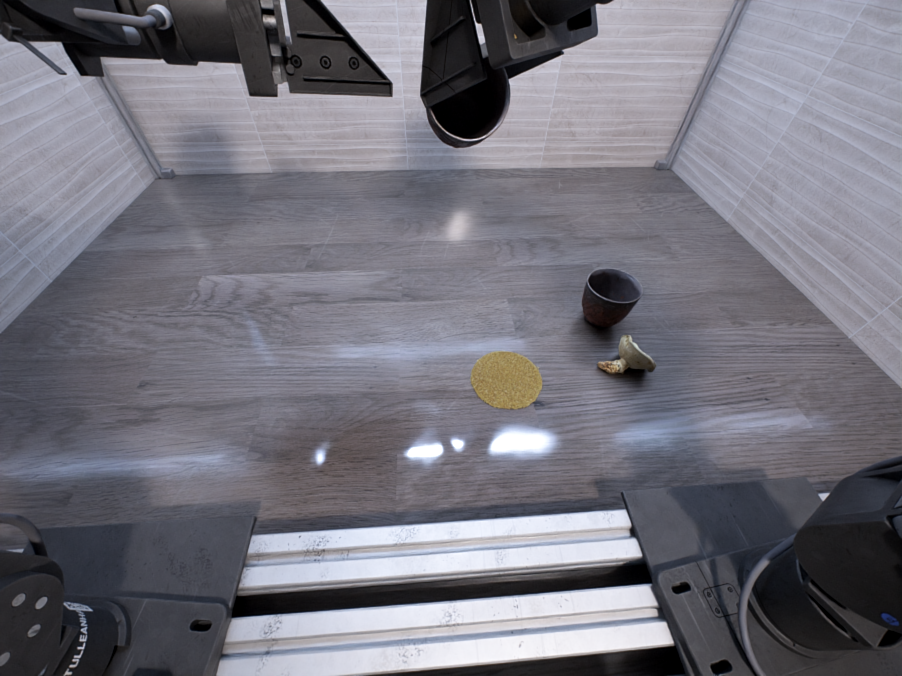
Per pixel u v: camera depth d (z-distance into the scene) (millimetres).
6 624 174
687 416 442
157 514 360
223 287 586
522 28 237
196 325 530
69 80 631
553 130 831
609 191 820
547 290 592
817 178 566
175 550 299
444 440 417
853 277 523
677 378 479
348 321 539
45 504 364
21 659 181
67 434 414
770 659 250
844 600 209
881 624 197
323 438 416
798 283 603
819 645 238
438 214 743
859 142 507
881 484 209
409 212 747
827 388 472
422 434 421
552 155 874
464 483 385
